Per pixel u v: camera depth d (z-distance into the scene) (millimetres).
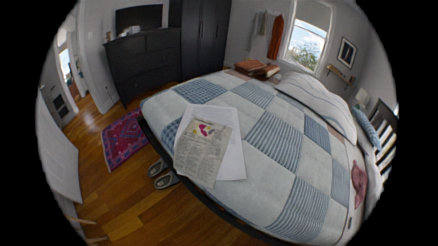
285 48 1549
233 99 492
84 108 979
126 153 693
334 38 637
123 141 775
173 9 946
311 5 543
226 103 471
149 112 392
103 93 917
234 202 200
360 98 431
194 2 892
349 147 293
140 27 807
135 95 1145
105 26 440
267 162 275
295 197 181
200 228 408
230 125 366
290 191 202
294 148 310
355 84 663
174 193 571
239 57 2394
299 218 129
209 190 238
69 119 611
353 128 300
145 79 1154
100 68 729
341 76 829
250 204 187
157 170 657
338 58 789
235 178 229
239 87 599
